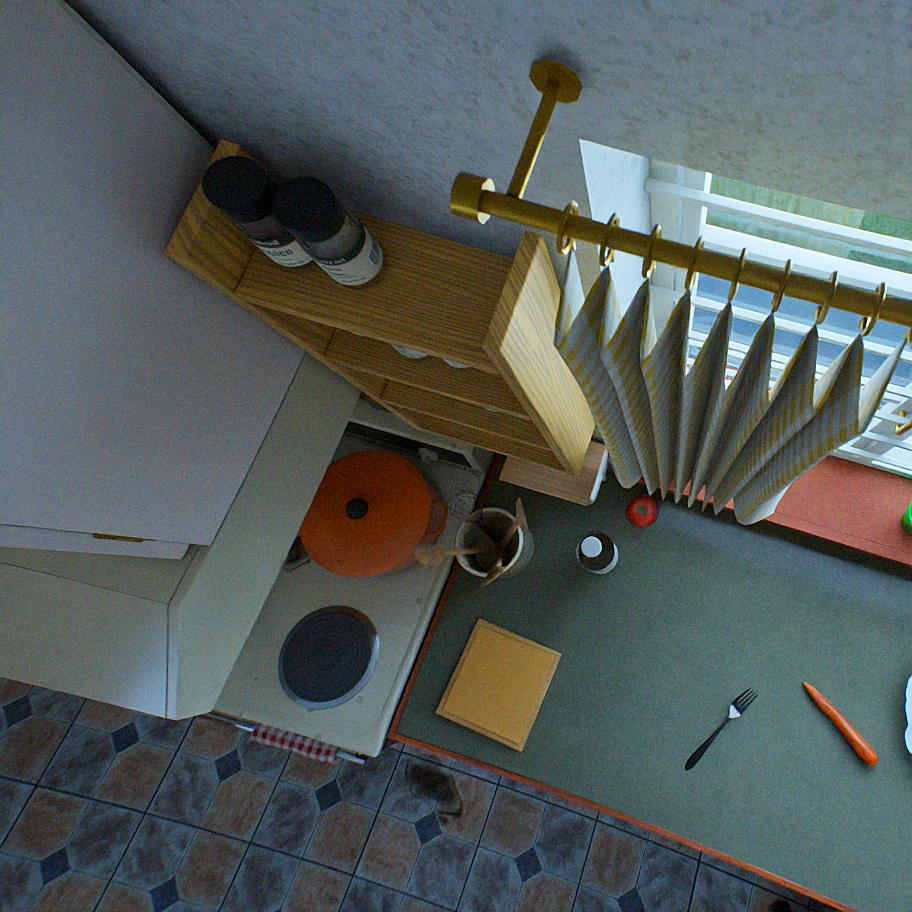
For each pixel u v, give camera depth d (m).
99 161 0.541
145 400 0.635
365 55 0.457
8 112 0.482
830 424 0.442
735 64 0.366
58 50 0.500
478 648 1.526
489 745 1.495
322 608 1.571
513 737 1.484
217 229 0.605
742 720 1.492
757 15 0.336
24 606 0.799
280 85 0.523
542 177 0.521
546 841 2.266
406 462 1.516
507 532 1.589
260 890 2.268
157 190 0.589
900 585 1.548
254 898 2.264
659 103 0.409
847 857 1.434
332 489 1.491
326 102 0.523
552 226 0.378
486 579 1.291
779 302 0.366
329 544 1.467
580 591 1.561
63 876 2.301
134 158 0.564
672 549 1.578
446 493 1.627
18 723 2.403
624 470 1.014
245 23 0.470
